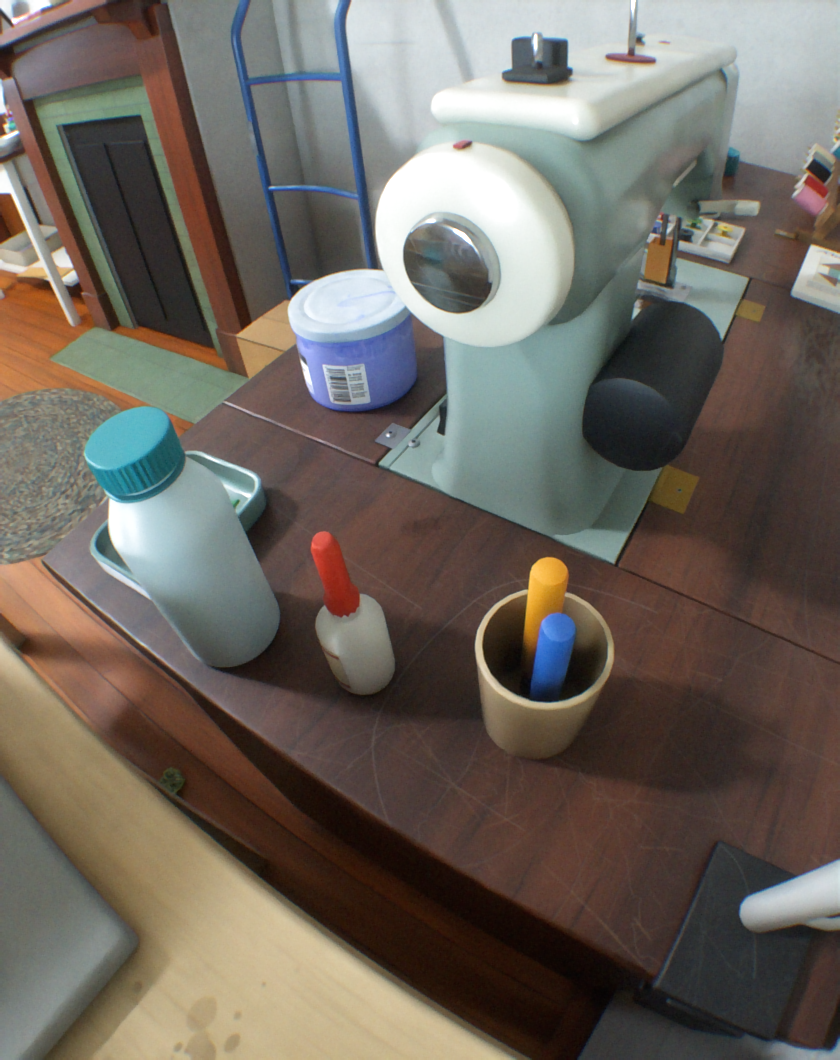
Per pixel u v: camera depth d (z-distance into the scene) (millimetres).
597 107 206
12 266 2441
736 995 198
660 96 260
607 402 309
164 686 1168
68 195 1781
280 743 303
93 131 1508
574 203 223
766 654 311
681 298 563
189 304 1862
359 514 404
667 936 226
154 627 356
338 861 931
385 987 148
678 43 360
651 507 388
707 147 401
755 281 587
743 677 304
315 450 449
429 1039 138
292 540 393
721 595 340
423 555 377
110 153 1541
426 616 348
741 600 336
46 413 1851
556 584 226
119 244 1844
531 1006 759
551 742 268
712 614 332
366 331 419
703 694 301
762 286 580
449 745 297
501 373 320
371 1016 143
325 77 1114
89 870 172
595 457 363
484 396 339
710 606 337
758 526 371
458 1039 137
